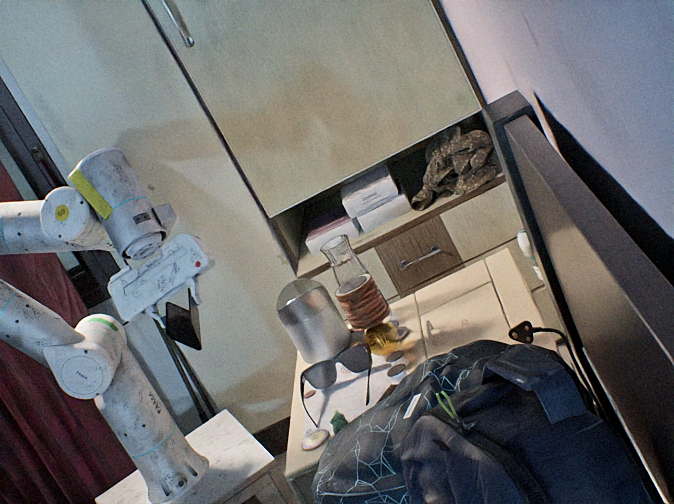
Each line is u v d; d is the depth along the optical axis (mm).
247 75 2803
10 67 2804
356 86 2809
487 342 1355
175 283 1799
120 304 1828
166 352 3295
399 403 1354
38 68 2804
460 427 874
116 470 3285
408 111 2830
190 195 2920
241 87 2814
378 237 2826
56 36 2775
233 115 2841
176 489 2243
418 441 945
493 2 1287
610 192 1033
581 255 899
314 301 2110
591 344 1172
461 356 1338
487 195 2782
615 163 897
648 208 832
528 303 1912
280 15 2748
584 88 864
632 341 761
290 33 2763
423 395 1327
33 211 1980
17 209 1995
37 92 2827
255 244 2967
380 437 1333
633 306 695
